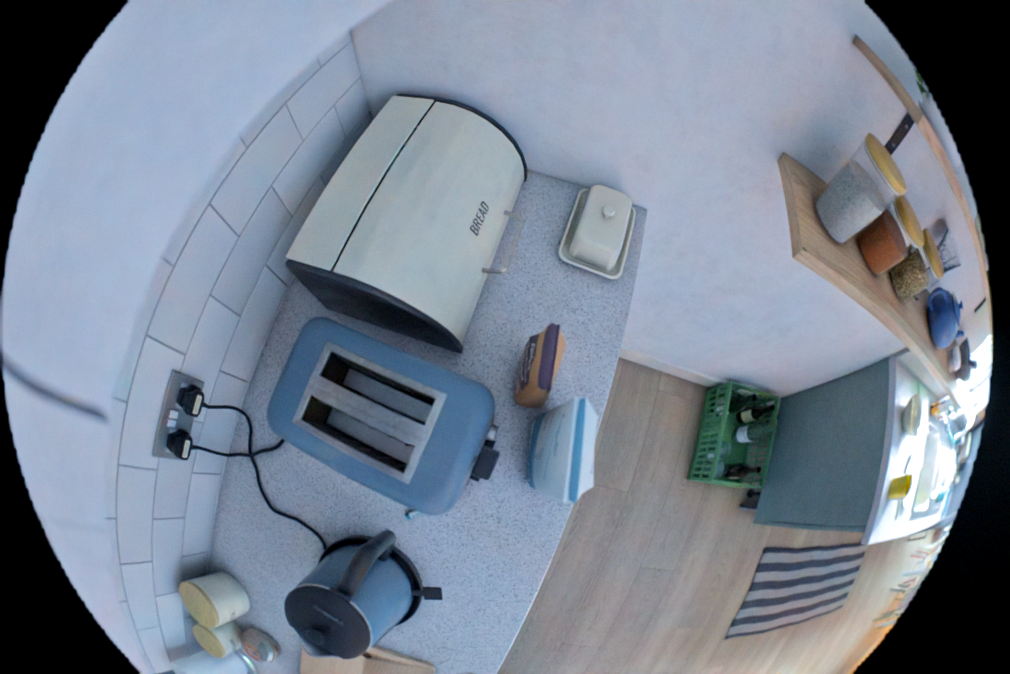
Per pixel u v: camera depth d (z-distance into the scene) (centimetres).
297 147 54.2
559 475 40.0
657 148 58.7
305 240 50.6
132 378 31.9
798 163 43.6
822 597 110.8
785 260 67.7
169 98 6.8
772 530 132.7
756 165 50.5
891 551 107.5
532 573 54.0
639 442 148.6
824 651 86.5
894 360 66.5
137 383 32.9
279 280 64.3
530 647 119.5
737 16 26.8
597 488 143.0
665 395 154.5
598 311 67.7
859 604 96.7
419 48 52.3
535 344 49.3
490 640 49.5
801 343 93.7
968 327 26.3
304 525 54.4
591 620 123.8
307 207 65.0
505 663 116.4
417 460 41.6
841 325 74.8
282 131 48.4
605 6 35.6
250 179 46.4
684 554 132.5
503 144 64.4
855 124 28.5
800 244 38.6
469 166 59.3
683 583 127.7
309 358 44.9
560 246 69.4
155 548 33.5
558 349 48.0
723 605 121.4
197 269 41.8
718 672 104.5
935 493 45.1
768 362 114.7
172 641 27.0
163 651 21.2
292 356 45.0
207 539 50.5
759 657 103.3
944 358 33.7
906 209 25.0
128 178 6.8
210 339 48.8
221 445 55.8
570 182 76.3
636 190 71.3
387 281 50.9
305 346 45.3
